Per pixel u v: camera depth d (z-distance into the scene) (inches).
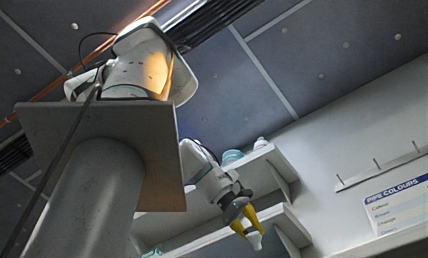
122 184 19.78
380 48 68.74
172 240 76.26
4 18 66.10
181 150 42.09
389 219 50.95
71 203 17.66
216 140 82.30
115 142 21.52
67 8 65.17
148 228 75.18
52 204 18.05
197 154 41.77
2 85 74.71
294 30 66.93
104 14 65.71
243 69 71.75
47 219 17.21
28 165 87.66
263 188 67.85
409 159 55.35
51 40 68.79
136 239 76.13
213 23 65.87
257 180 66.67
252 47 69.01
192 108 77.32
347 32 67.00
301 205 62.16
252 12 65.09
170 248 74.91
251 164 64.39
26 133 21.60
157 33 32.41
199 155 41.90
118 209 18.64
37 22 66.77
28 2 64.65
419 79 65.59
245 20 65.97
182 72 34.65
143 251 76.20
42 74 73.08
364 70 71.48
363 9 64.48
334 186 60.31
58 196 18.34
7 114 78.96
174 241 75.66
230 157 72.72
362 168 59.81
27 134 21.65
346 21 65.80
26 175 89.63
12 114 74.28
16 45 69.49
